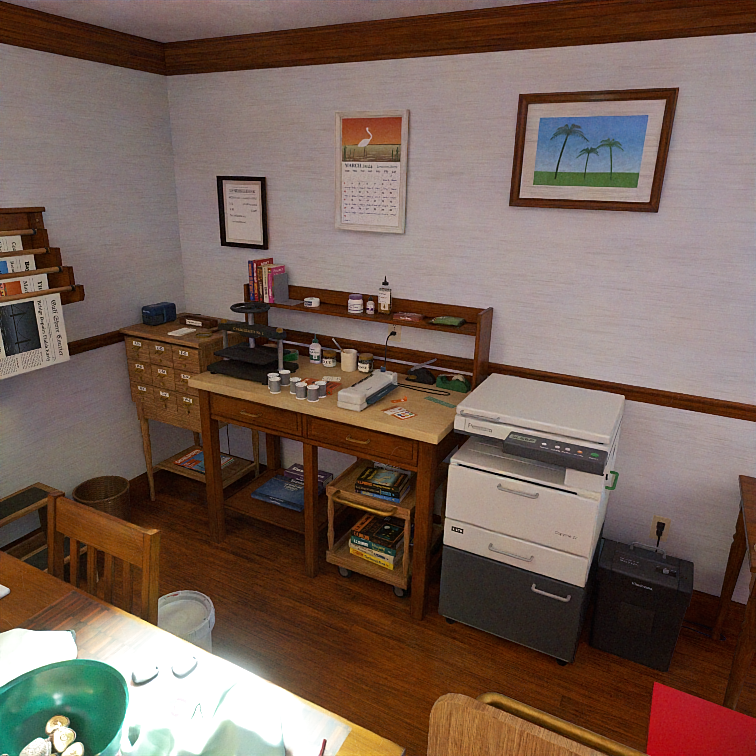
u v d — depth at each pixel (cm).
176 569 284.4
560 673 229.4
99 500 285.9
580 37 216.3
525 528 220.3
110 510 290.2
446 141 251.5
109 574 164.6
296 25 253.1
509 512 221.6
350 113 264.3
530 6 213.9
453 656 236.4
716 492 240.0
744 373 223.4
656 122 212.2
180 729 105.2
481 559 233.3
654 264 227.4
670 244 223.0
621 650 236.2
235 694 118.0
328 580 279.0
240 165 304.2
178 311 346.0
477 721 96.7
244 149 300.3
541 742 91.7
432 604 264.8
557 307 249.1
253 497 303.9
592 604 267.0
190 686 128.1
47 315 246.8
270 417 263.4
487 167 246.6
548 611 225.6
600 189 226.9
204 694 118.1
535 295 252.1
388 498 258.2
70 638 129.7
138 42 282.2
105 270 297.6
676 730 119.2
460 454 233.4
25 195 255.9
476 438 248.0
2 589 154.0
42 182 261.5
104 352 305.4
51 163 263.7
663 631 225.0
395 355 290.8
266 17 241.1
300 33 259.3
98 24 258.9
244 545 303.8
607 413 219.7
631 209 222.0
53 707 116.5
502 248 253.1
